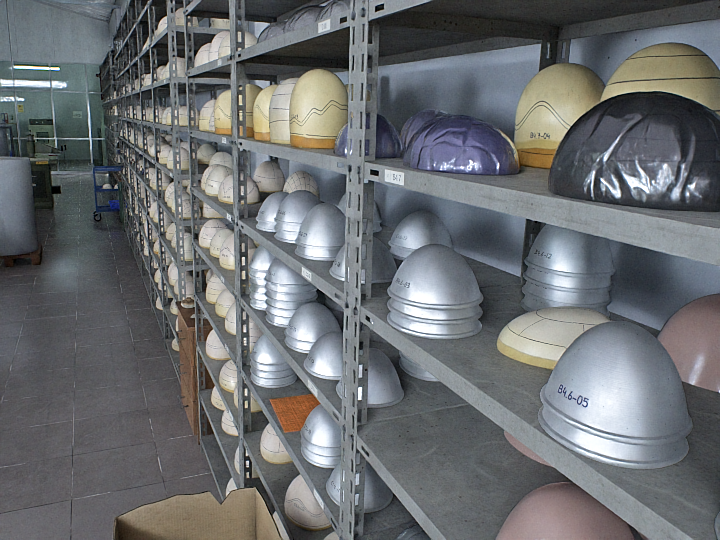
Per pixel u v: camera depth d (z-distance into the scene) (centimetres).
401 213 219.8
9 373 430.1
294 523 181.4
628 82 89.5
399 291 105.3
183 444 344.4
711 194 58.4
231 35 200.7
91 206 1185.3
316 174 298.2
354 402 127.5
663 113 60.8
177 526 168.4
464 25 117.7
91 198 1292.7
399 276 106.6
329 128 152.7
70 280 668.6
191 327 326.1
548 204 68.2
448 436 125.4
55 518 278.5
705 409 78.9
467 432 127.2
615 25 112.9
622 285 129.8
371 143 115.8
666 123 60.1
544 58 126.8
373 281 134.6
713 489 61.5
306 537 176.3
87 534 268.6
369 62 209.9
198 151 437.8
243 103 205.4
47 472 313.8
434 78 192.8
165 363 454.9
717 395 83.1
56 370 437.2
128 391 407.7
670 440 64.5
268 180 285.9
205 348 316.1
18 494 295.0
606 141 63.2
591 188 64.4
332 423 162.7
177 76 345.4
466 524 98.1
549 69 108.7
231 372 267.6
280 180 288.5
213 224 293.5
